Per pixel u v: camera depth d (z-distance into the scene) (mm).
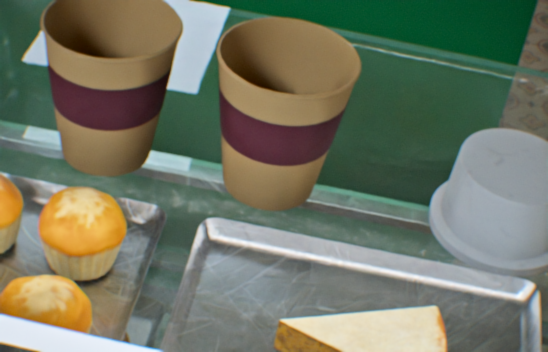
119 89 571
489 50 1229
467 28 1215
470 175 587
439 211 624
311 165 598
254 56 616
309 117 564
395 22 1226
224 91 576
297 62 622
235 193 618
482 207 586
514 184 587
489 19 1203
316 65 618
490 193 578
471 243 601
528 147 616
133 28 625
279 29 611
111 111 582
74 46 621
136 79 569
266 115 562
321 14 1235
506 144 615
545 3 3960
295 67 624
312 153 589
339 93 559
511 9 1190
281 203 613
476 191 585
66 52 556
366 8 1220
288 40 615
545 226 587
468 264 602
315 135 577
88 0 611
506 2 1185
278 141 574
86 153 608
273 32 611
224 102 580
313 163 598
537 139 623
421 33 1230
